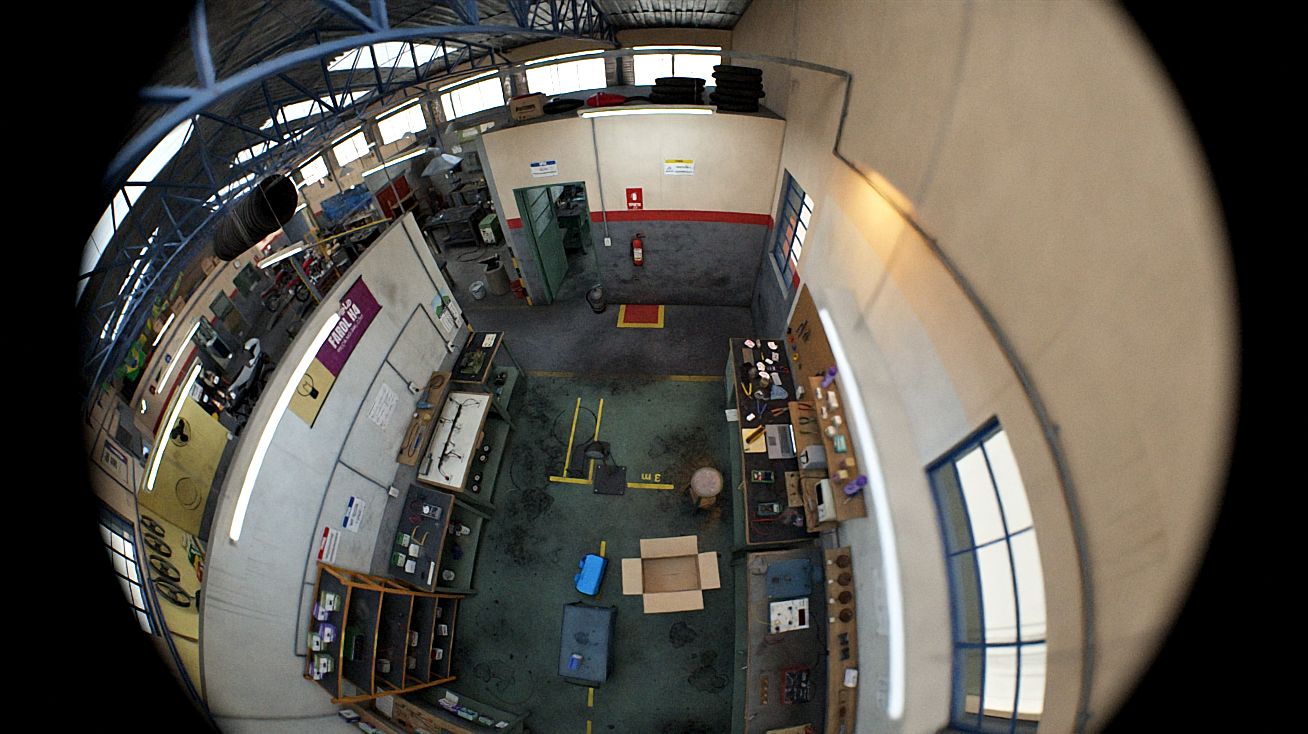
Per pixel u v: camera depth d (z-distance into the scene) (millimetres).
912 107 1020
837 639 1315
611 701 1893
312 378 1455
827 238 2305
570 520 3122
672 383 4224
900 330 1451
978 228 828
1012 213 635
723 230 4071
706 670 2105
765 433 2795
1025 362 649
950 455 1074
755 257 4367
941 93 789
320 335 981
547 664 2112
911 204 1245
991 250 779
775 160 3242
